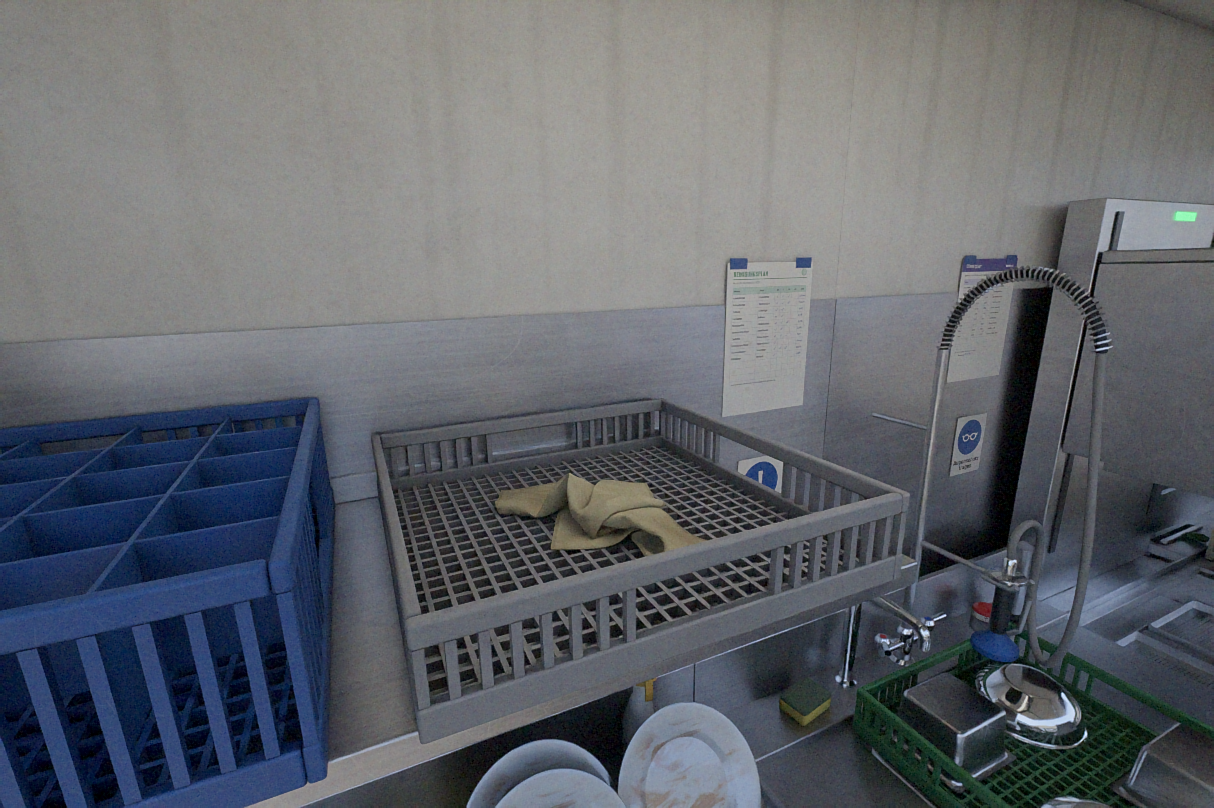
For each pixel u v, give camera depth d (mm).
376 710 430
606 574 432
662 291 985
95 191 643
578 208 888
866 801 978
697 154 955
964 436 1448
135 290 678
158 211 671
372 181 758
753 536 489
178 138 663
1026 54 1241
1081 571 944
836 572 550
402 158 768
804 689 1170
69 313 657
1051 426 1444
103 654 305
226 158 687
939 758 954
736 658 1132
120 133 641
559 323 913
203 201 686
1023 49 1233
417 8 736
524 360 902
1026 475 1513
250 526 413
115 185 649
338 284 769
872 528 559
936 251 1259
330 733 409
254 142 695
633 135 899
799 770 1041
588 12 828
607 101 870
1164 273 1210
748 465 1153
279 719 405
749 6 935
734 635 506
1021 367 1491
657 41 882
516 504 732
